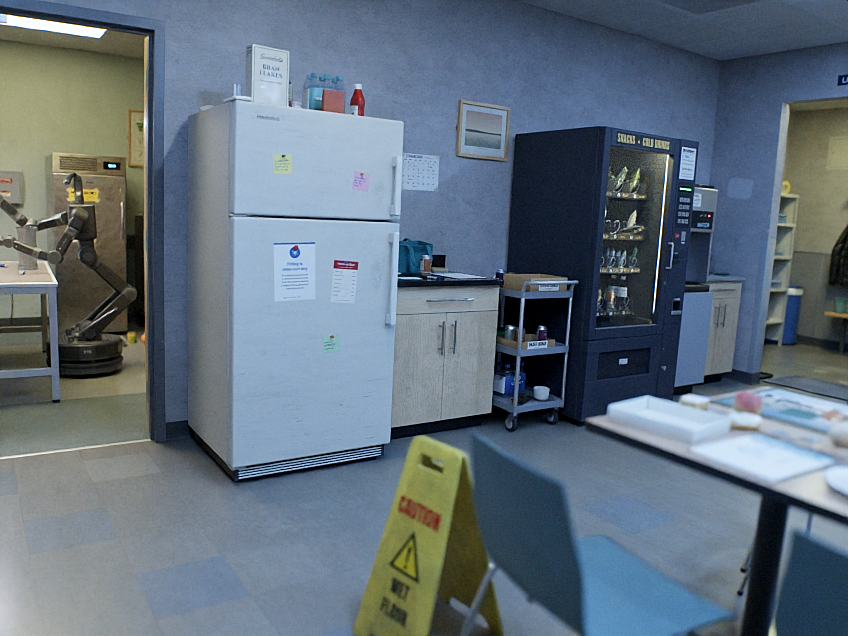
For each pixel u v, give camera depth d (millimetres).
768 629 1903
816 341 7853
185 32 3422
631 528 2898
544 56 4723
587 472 3536
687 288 4995
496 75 4523
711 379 5740
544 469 3552
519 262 4671
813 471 1520
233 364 3020
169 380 3649
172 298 3593
